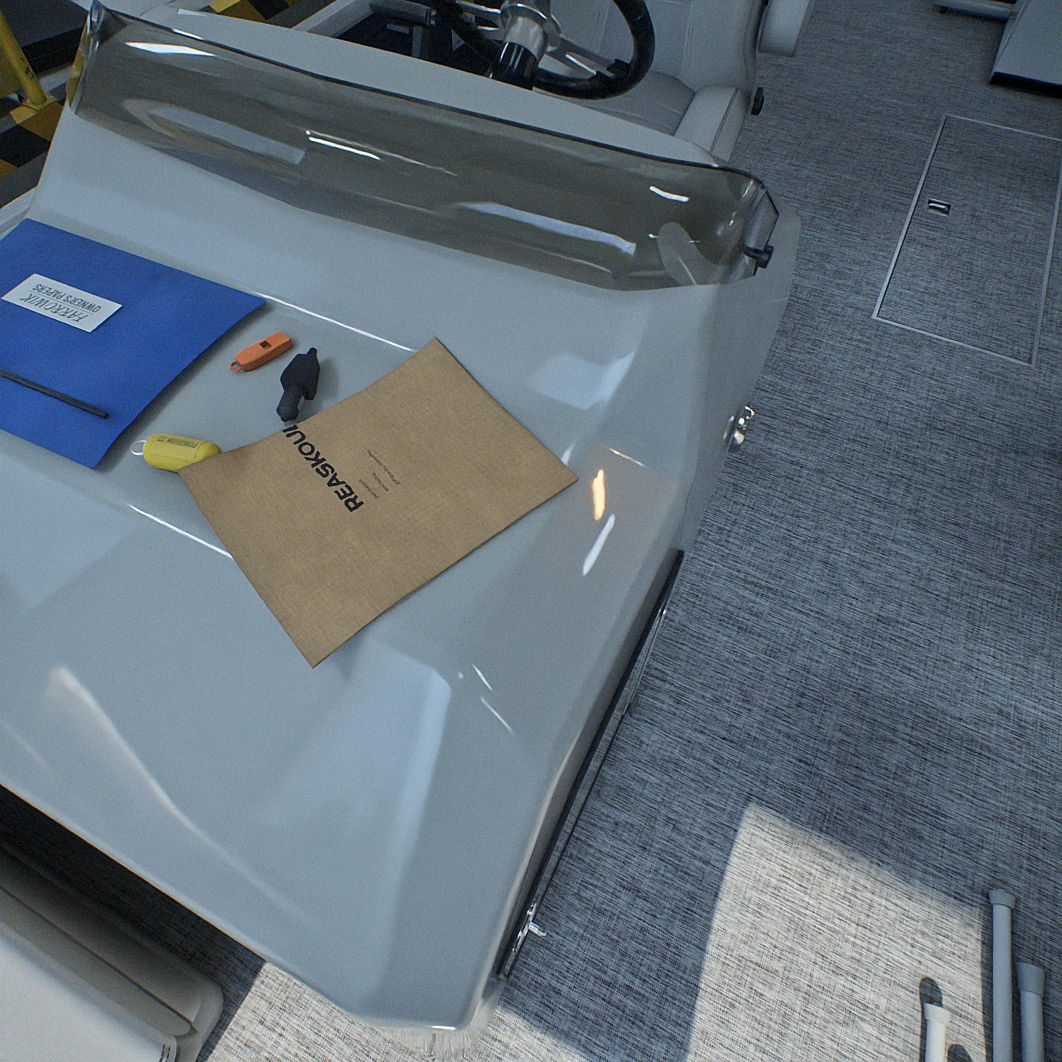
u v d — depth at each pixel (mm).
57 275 753
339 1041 972
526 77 989
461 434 660
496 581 579
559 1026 984
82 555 634
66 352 687
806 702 1248
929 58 2648
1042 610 1355
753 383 967
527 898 658
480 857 574
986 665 1291
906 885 1087
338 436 657
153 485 628
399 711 551
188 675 607
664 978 1016
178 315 723
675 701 1246
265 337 736
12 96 2416
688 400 685
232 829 602
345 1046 969
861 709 1242
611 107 1450
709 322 648
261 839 594
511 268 666
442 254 686
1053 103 2465
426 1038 675
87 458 631
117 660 628
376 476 631
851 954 1035
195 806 611
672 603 1355
